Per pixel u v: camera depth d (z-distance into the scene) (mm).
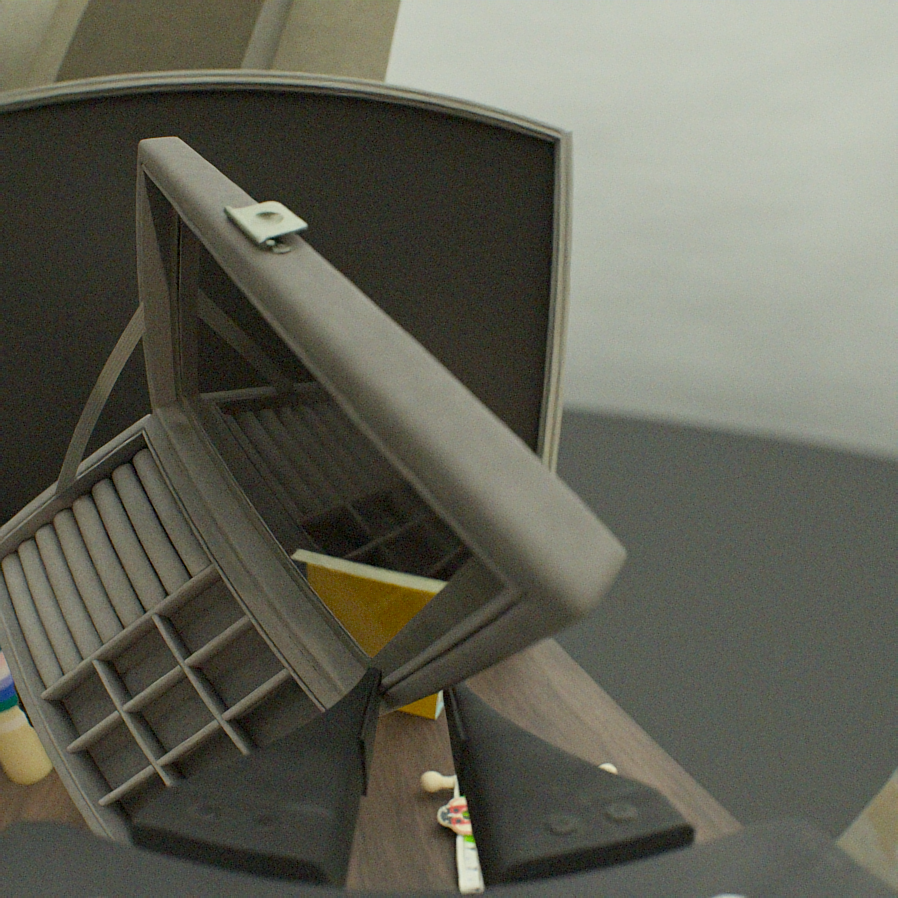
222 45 645
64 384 581
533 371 815
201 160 107
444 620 107
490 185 734
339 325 75
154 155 103
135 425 210
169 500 204
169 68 623
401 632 128
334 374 74
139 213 128
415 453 67
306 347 76
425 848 326
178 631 187
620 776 59
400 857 311
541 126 716
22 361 546
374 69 1017
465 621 88
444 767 450
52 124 470
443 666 90
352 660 169
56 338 563
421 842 333
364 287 708
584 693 610
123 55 576
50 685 144
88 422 176
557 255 766
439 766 451
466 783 76
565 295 778
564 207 749
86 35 526
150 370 187
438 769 446
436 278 738
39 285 534
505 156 731
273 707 178
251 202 96
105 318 588
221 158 595
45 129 467
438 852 321
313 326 74
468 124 701
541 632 64
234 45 653
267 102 594
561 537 62
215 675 180
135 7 545
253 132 601
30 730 275
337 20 944
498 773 65
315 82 585
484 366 787
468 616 99
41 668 147
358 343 73
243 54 666
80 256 551
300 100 610
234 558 187
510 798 56
